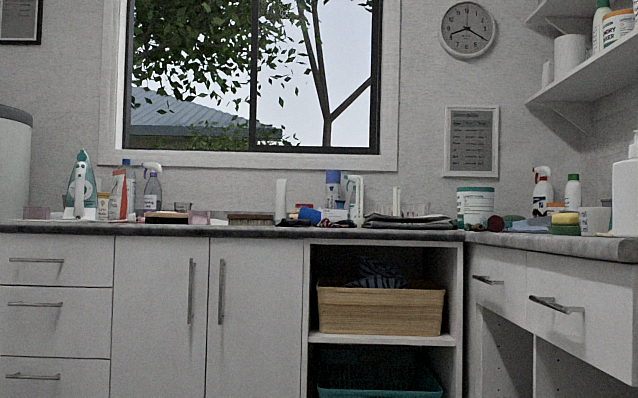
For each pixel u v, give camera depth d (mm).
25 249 1761
